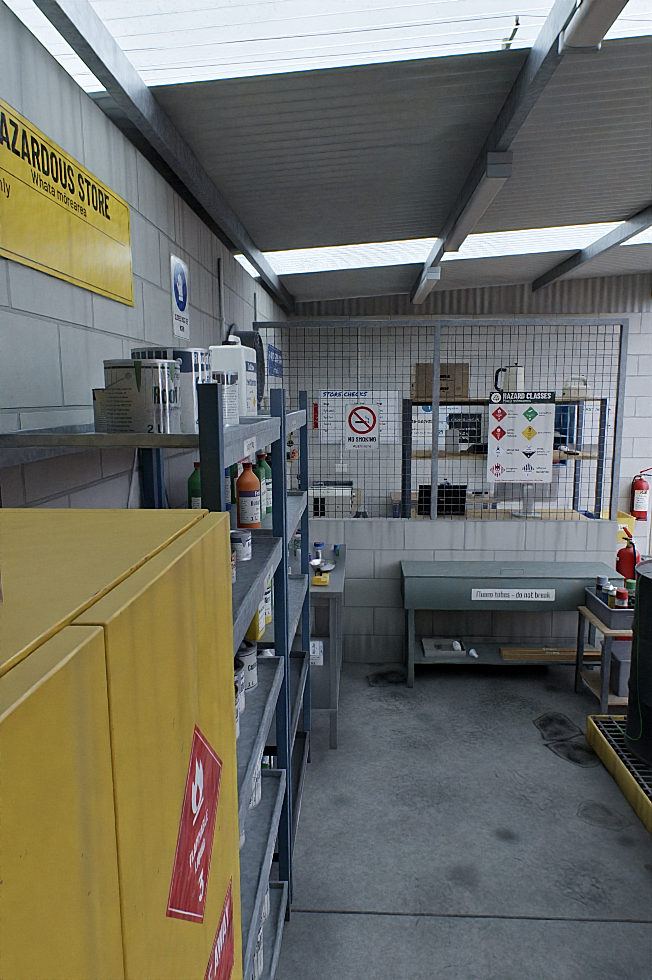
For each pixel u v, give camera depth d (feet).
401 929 7.130
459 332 20.082
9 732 1.215
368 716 11.853
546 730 11.333
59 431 4.628
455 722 11.623
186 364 4.401
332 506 15.745
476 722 11.620
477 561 13.656
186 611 2.463
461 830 8.744
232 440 3.973
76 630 1.630
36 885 1.319
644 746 9.537
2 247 4.015
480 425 20.460
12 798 1.226
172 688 2.280
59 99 4.811
